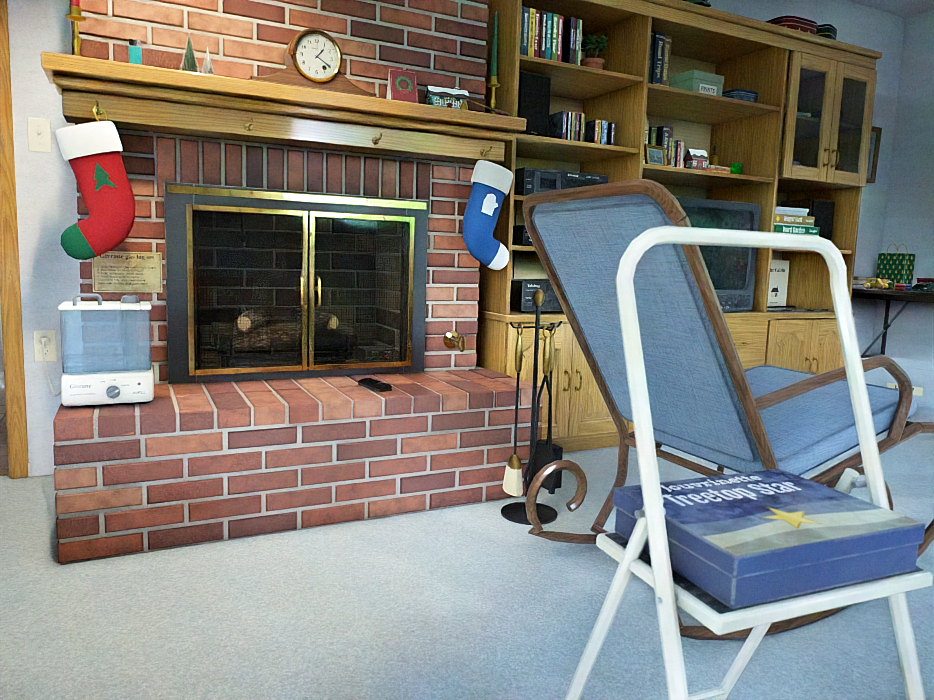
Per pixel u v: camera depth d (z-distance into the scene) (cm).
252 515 202.2
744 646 115.9
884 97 432.0
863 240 440.0
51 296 245.1
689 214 310.8
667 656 78.4
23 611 157.8
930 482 277.2
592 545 204.9
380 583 176.9
